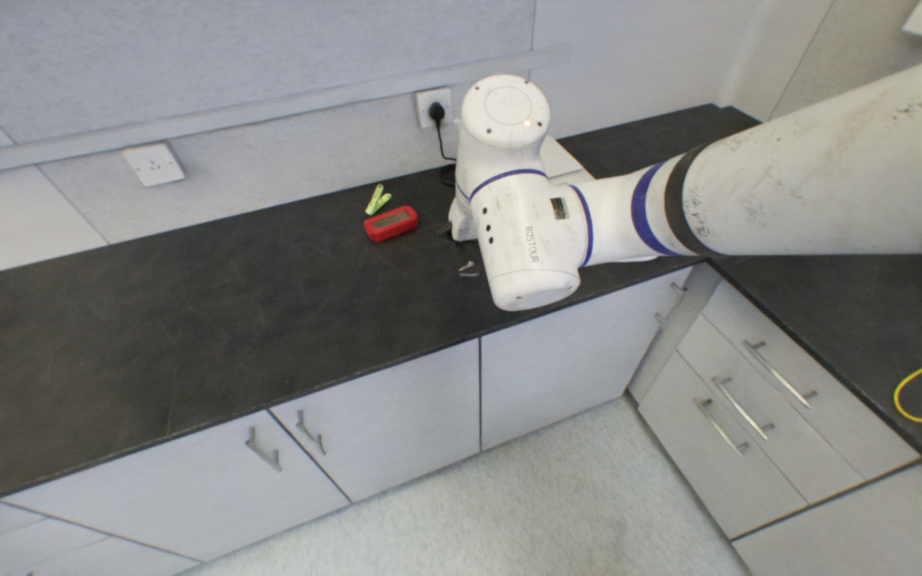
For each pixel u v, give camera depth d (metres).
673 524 1.327
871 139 0.198
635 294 1.004
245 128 0.986
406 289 0.921
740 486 1.105
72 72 0.805
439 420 1.111
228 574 1.278
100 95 0.845
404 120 1.114
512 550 1.295
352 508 1.391
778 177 0.247
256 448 0.800
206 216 1.104
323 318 0.873
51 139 0.856
